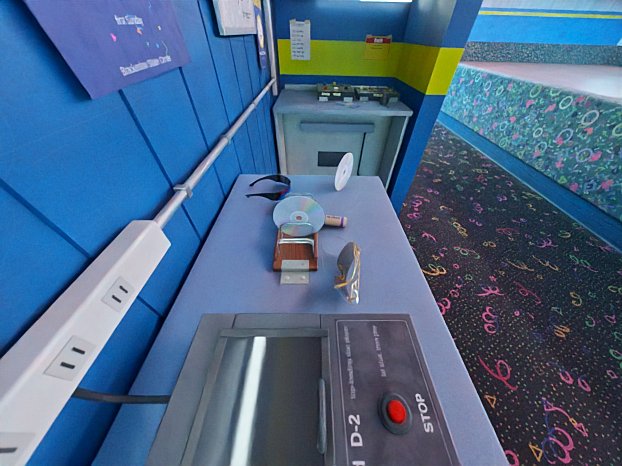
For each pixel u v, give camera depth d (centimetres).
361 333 29.5
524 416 98.4
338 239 53.3
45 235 22.0
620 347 121.4
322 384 22.0
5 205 19.1
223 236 53.2
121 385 31.0
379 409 23.4
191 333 36.2
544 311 136.4
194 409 23.3
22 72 20.1
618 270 161.9
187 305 39.8
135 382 31.0
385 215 60.7
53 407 18.8
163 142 39.3
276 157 165.0
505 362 114.6
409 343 28.7
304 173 199.2
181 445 21.2
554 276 156.6
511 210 214.9
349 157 64.9
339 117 164.9
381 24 151.8
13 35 19.5
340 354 27.5
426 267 160.1
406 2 144.2
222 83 64.9
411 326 30.4
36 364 17.7
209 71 56.7
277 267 45.2
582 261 167.7
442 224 196.7
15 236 19.7
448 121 398.2
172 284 42.2
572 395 104.6
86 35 24.4
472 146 336.6
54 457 22.9
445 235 186.0
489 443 27.2
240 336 28.3
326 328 29.9
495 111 293.5
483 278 153.9
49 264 22.3
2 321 19.0
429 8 122.3
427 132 141.7
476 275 155.7
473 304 138.9
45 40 21.9
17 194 20.0
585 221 198.0
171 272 41.9
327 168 195.8
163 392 30.3
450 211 211.5
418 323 38.3
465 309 136.2
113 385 29.7
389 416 22.6
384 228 56.7
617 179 175.9
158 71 35.9
